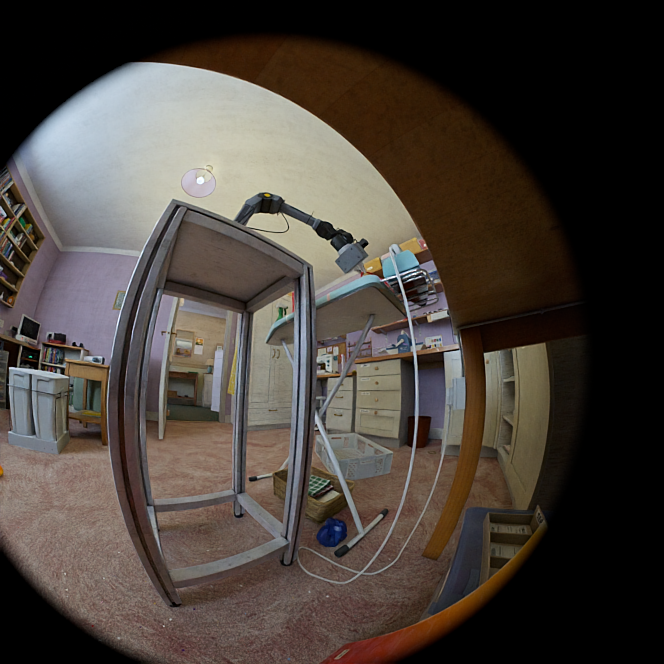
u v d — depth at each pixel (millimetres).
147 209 1283
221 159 879
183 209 234
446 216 74
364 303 513
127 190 922
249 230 323
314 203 1383
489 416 538
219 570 193
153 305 465
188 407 3599
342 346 2610
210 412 3283
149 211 1321
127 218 1306
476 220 53
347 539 378
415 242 1345
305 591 186
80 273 1471
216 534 419
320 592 175
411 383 1484
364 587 154
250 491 762
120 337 179
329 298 539
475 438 207
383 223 1414
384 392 1420
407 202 83
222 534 425
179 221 231
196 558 285
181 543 333
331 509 511
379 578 167
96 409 1151
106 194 836
